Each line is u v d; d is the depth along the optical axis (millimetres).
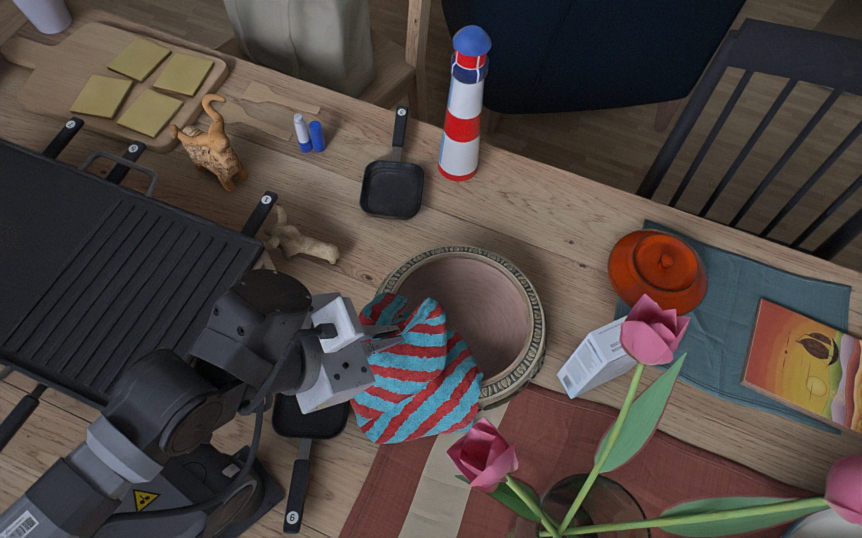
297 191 841
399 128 867
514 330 733
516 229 822
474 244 808
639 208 846
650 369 729
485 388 646
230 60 961
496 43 1409
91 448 369
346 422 670
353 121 907
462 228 820
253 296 423
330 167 863
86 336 607
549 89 1597
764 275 798
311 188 845
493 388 650
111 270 647
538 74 1534
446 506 645
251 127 895
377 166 858
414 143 890
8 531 343
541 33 1391
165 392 384
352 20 1137
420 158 877
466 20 1428
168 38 981
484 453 372
